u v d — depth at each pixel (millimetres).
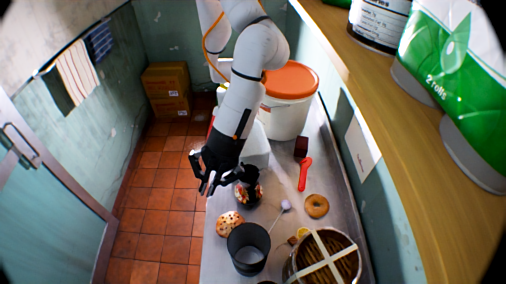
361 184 673
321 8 461
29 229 758
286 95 756
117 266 1364
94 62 1342
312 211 716
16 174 721
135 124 2005
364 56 290
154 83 2081
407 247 419
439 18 152
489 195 133
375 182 587
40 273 762
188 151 2084
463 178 148
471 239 112
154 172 1926
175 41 2087
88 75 1180
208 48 676
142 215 1646
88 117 1319
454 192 140
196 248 1480
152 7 1809
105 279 1291
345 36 341
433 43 169
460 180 147
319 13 430
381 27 272
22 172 758
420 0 170
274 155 910
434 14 157
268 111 852
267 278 599
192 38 2070
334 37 335
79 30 1138
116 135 1677
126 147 1837
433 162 162
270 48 338
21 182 748
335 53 298
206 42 656
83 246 1145
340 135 849
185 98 2227
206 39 641
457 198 136
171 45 2118
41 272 771
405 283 401
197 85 2499
